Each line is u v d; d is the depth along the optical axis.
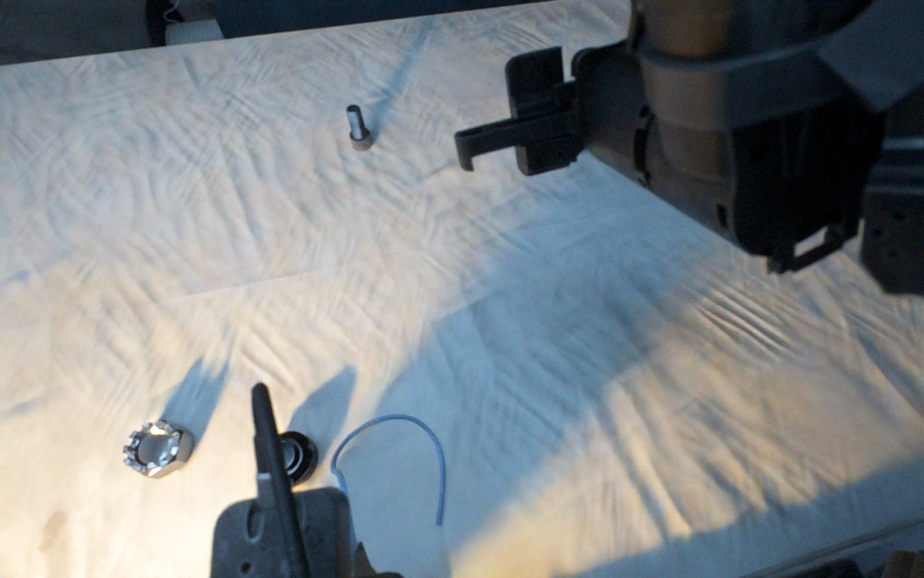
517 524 0.421
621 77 0.182
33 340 0.497
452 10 1.055
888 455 0.461
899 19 0.086
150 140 0.651
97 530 0.409
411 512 0.424
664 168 0.153
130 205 0.592
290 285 0.540
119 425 0.455
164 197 0.600
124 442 0.447
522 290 0.545
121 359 0.489
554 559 0.408
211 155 0.640
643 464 0.450
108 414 0.460
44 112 0.673
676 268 0.567
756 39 0.099
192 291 0.532
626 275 0.560
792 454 0.459
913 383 0.500
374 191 0.615
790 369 0.505
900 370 0.508
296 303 0.528
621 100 0.177
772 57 0.099
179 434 0.431
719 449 0.460
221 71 0.731
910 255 0.101
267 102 0.698
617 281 0.555
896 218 0.100
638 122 0.165
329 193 0.612
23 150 0.635
